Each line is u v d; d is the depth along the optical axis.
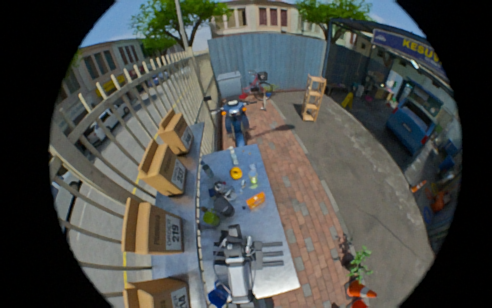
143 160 0.317
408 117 1.605
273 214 0.795
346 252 1.058
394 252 0.739
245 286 0.274
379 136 2.473
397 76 3.497
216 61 2.897
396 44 0.713
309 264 1.071
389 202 1.325
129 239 0.163
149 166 0.345
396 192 1.394
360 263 0.804
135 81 0.372
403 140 1.923
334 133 2.579
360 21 1.150
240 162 1.108
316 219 1.458
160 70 0.598
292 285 0.462
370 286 0.569
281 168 2.062
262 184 0.955
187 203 0.459
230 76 1.996
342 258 1.018
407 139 1.761
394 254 0.717
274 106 3.457
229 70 3.230
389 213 1.202
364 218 1.301
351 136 2.495
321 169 1.982
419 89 2.670
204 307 0.185
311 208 1.573
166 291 0.144
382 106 3.960
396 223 1.036
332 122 2.872
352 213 1.403
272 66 3.378
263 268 0.558
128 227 0.178
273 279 0.504
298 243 1.280
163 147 0.411
